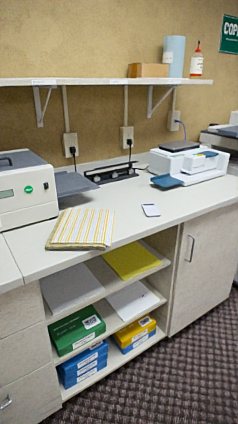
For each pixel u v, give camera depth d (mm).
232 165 1658
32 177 857
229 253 1421
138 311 1224
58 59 1124
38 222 947
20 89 1086
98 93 1288
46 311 935
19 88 1082
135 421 1126
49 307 942
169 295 1274
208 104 1763
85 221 898
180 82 1214
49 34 1064
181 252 1142
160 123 1587
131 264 1158
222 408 1172
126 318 1188
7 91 1061
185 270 1222
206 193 1201
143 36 1305
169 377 1307
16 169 845
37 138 1203
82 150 1355
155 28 1325
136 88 1399
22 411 944
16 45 1013
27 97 1113
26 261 746
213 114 1831
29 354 850
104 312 1228
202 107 1742
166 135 1654
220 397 1215
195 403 1192
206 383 1277
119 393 1236
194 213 1039
